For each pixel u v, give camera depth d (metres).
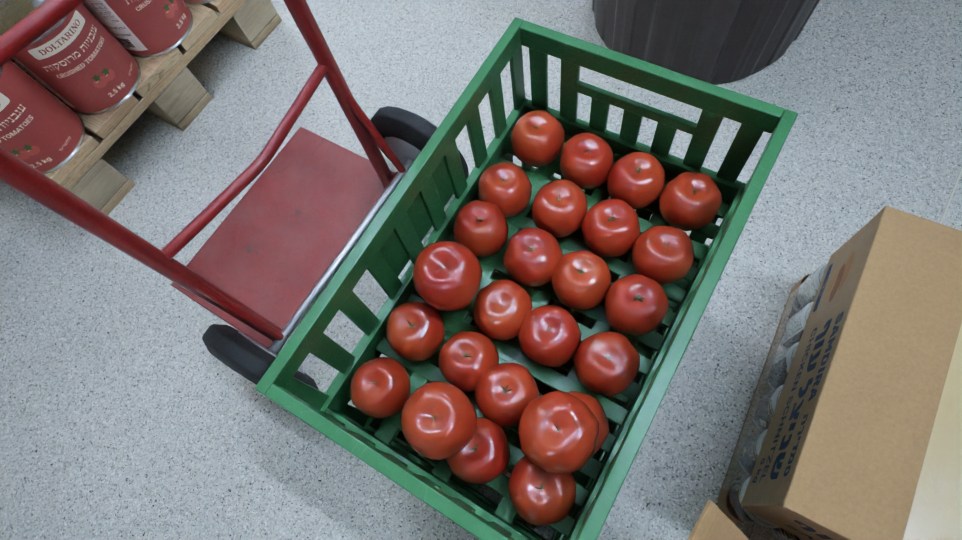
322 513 0.900
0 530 0.954
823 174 1.019
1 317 1.115
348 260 0.526
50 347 1.076
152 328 1.065
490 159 0.706
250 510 0.916
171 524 0.923
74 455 0.988
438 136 0.568
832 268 0.802
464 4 1.287
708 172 0.660
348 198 1.114
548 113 0.683
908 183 0.993
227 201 0.732
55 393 1.038
